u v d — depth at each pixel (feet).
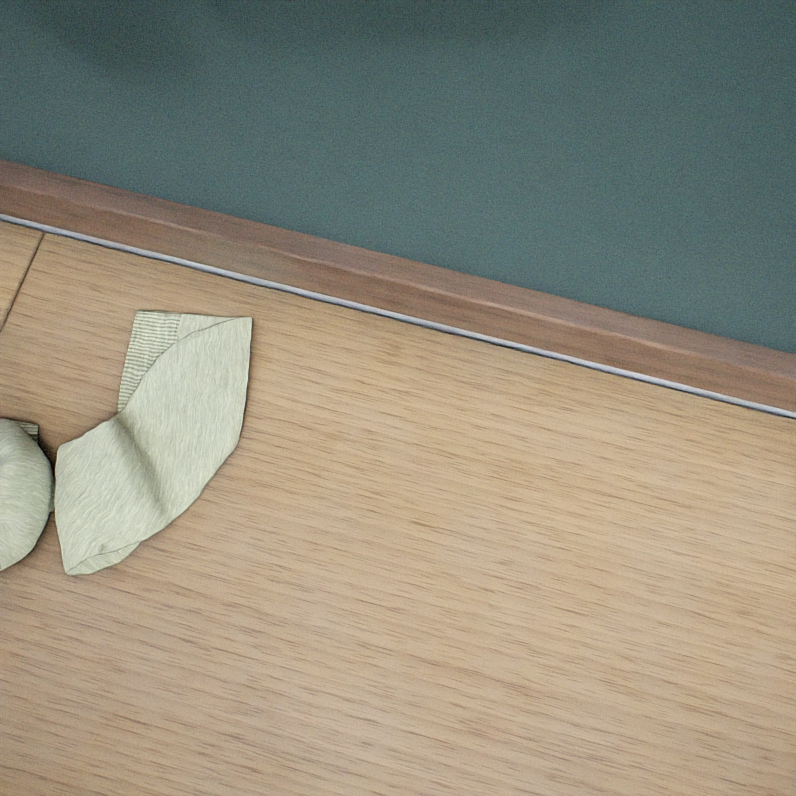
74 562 1.292
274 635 1.314
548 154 0.729
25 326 1.467
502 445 1.415
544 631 1.323
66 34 0.747
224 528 1.364
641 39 0.561
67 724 1.270
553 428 1.426
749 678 1.306
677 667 1.309
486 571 1.350
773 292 0.873
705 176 0.699
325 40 0.655
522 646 1.315
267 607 1.327
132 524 1.319
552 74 0.622
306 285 1.151
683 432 1.427
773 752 1.274
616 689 1.298
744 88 0.581
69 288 1.491
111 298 1.486
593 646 1.317
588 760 1.266
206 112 0.818
